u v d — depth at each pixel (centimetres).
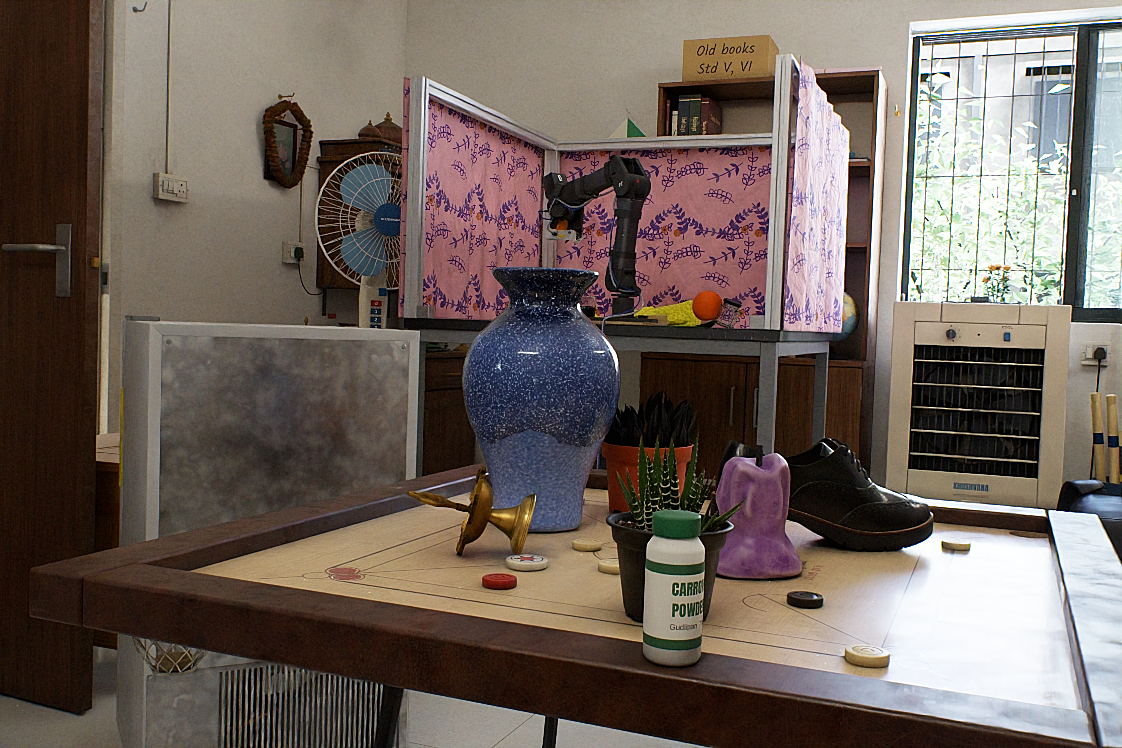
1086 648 74.8
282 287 421.8
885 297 415.8
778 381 393.2
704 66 413.9
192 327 180.0
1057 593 99.6
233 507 184.8
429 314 303.0
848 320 390.8
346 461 194.0
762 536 101.2
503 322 119.2
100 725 221.6
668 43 447.6
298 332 188.6
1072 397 390.7
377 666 74.5
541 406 114.8
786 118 264.0
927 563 110.8
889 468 372.6
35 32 226.2
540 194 400.5
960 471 370.8
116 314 342.3
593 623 84.2
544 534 119.2
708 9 440.5
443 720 230.9
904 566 109.0
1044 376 354.7
